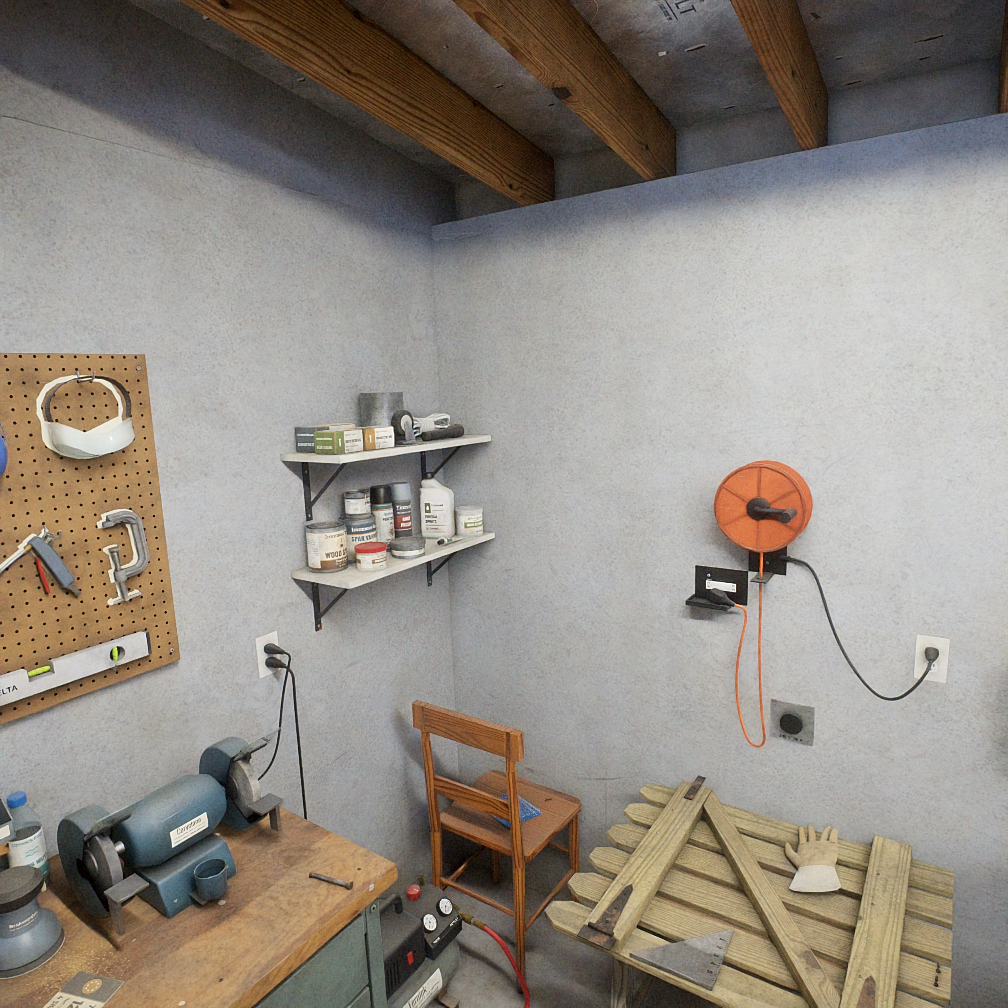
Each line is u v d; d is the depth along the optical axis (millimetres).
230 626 1743
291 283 1836
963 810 1660
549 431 2163
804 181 1650
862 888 1615
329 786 2062
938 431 1573
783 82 1348
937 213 1508
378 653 2209
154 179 1505
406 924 1853
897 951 1382
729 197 1753
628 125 1666
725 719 1978
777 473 1681
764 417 1790
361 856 1389
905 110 1623
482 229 2188
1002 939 1649
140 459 1496
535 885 2489
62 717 1412
